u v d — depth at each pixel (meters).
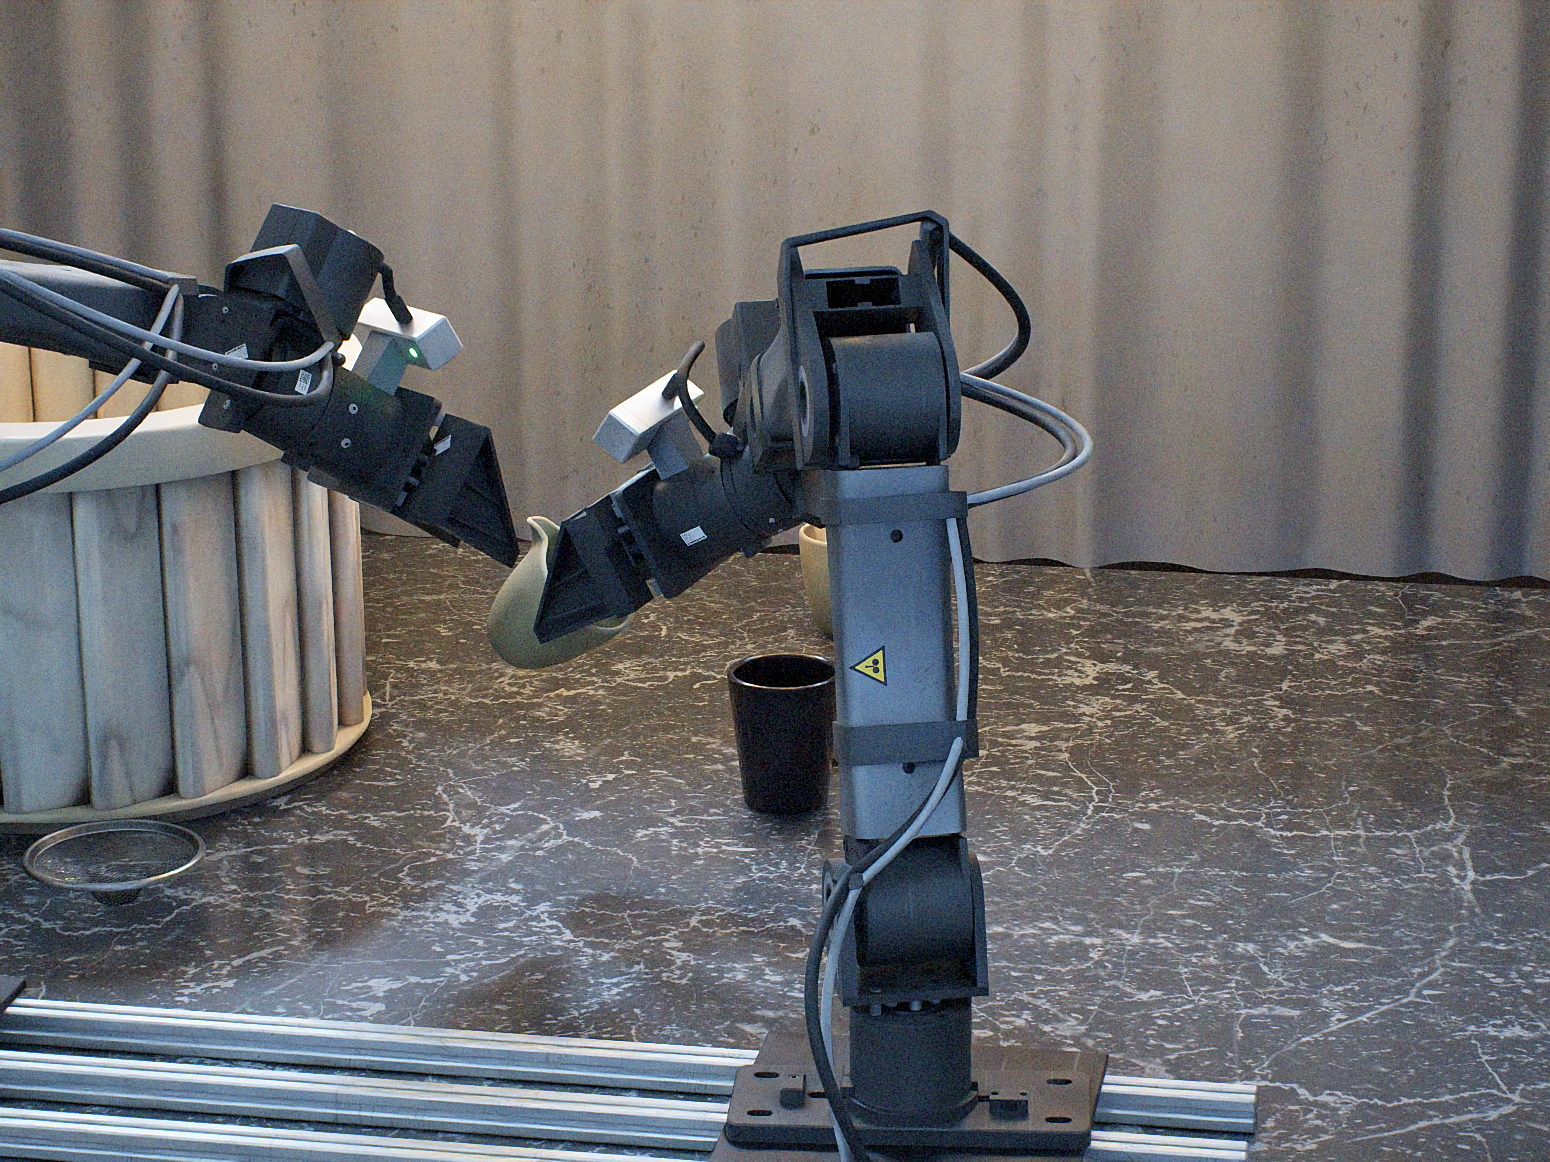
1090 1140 1.989
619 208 3.034
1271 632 2.877
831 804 2.542
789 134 3.002
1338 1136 2.056
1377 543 3.000
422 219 3.062
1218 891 2.389
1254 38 2.896
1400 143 2.903
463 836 2.493
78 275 2.144
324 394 2.144
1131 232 2.968
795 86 2.991
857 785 1.982
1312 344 2.974
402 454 2.298
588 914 2.365
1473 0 2.873
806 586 2.869
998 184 2.967
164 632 2.494
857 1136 1.907
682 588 2.337
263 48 3.051
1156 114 2.944
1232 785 2.567
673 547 2.340
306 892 2.404
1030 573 3.025
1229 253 2.948
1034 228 2.981
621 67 3.001
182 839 2.418
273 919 2.363
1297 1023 2.197
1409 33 2.877
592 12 2.998
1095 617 2.916
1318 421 2.994
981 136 2.965
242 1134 2.030
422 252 3.070
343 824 2.517
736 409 2.302
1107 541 3.039
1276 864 2.431
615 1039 2.187
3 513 2.433
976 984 1.992
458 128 3.047
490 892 2.401
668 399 2.350
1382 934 2.320
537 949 2.313
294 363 2.158
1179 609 2.933
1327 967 2.273
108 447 2.051
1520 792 2.548
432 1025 2.208
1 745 2.481
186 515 2.461
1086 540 3.030
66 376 2.772
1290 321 2.963
